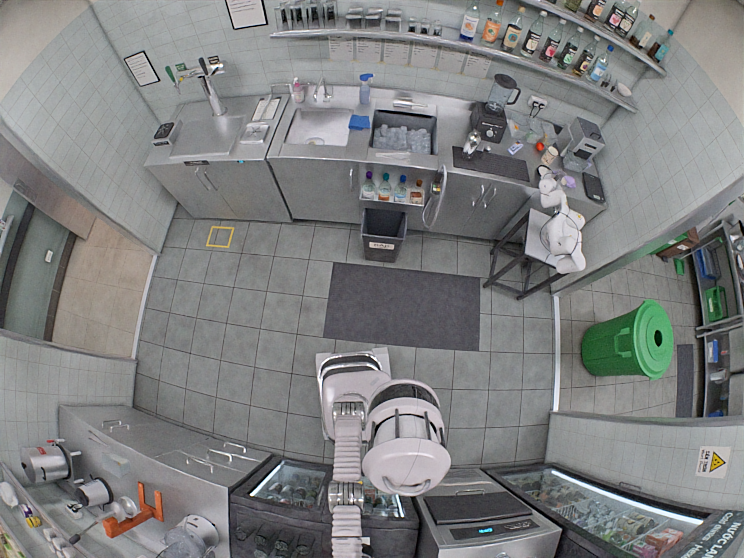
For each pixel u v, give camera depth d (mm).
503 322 2273
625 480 1025
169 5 937
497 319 2279
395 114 1778
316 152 1617
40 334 1811
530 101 1567
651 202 1194
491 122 1561
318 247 2409
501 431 2011
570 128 1531
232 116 1684
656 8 560
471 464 1932
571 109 1550
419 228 2331
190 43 1264
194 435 1729
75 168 1174
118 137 1510
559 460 1735
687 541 284
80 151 1176
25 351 848
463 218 2102
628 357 1591
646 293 2401
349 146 1636
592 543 599
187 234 2415
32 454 612
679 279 2481
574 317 2300
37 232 1721
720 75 430
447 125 1723
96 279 2243
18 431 638
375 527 1056
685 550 247
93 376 1481
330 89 1731
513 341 2228
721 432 510
